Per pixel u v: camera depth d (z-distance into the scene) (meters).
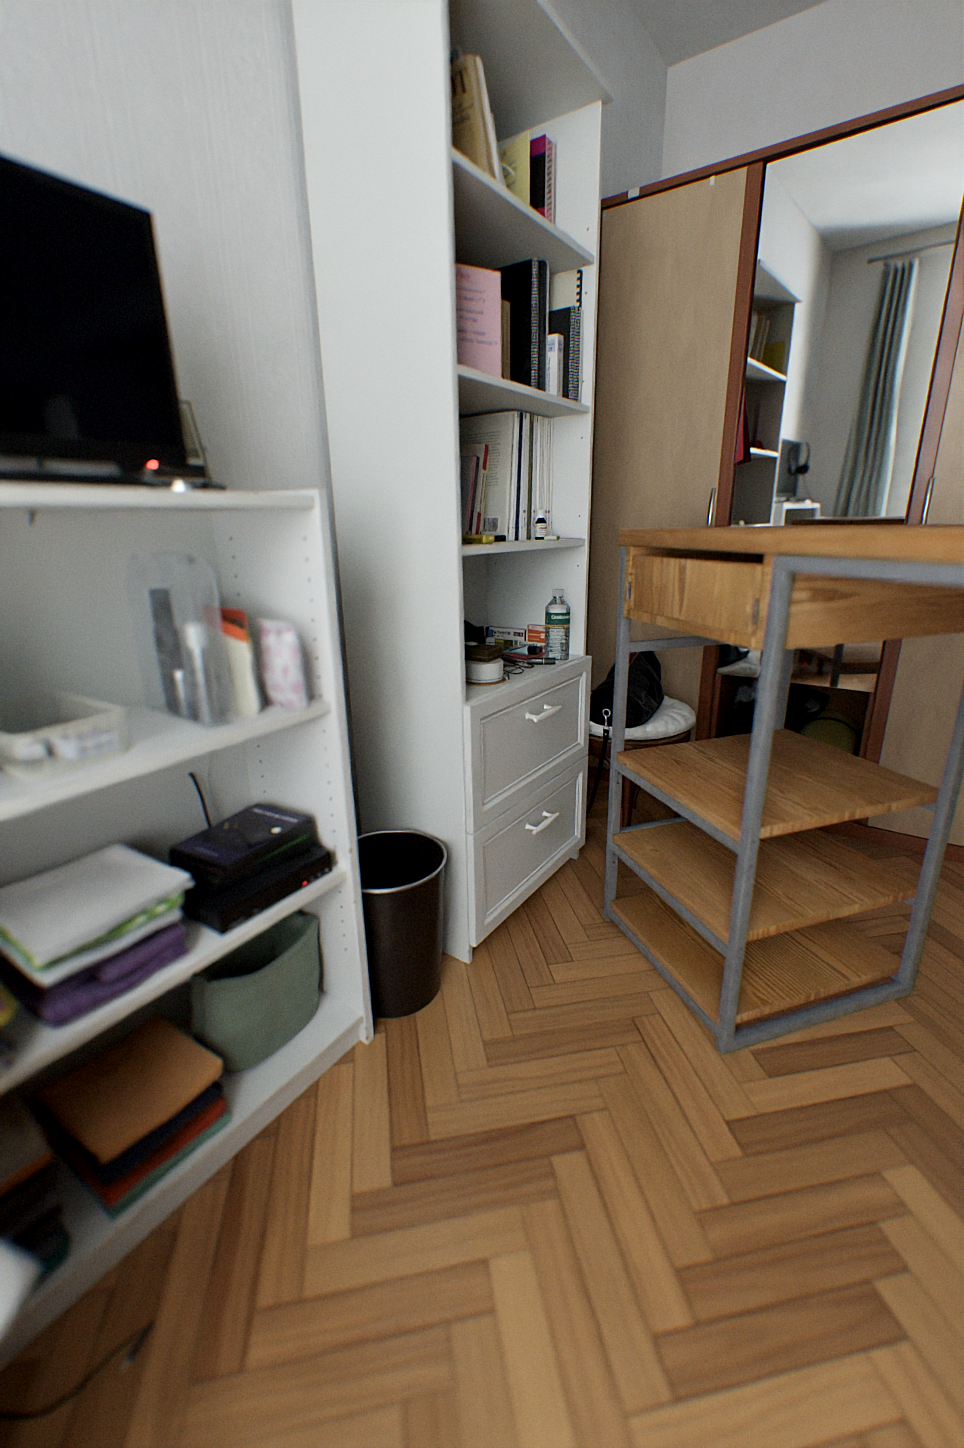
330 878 1.111
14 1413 0.737
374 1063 1.210
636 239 1.934
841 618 1.031
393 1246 0.903
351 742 1.530
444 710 1.316
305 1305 0.837
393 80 1.024
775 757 1.432
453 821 1.385
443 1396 0.747
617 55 2.042
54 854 0.970
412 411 1.169
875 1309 0.822
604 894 1.625
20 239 0.688
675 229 1.868
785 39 2.140
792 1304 0.829
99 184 0.918
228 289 1.101
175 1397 0.750
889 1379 0.756
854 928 1.482
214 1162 1.006
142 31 0.932
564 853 1.793
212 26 1.011
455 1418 0.729
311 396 1.278
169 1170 0.938
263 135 1.109
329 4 1.053
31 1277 0.518
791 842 1.497
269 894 1.016
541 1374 0.765
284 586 1.036
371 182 1.095
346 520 1.335
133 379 0.805
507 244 1.344
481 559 1.811
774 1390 0.748
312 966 1.197
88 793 0.998
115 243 0.764
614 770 1.501
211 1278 0.868
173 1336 0.807
